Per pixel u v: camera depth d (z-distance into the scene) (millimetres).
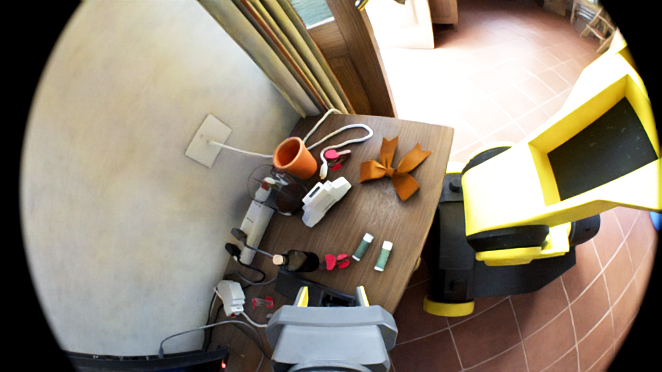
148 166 260
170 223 329
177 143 307
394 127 372
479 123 813
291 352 93
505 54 854
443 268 523
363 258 299
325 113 487
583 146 85
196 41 248
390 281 266
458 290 431
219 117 377
